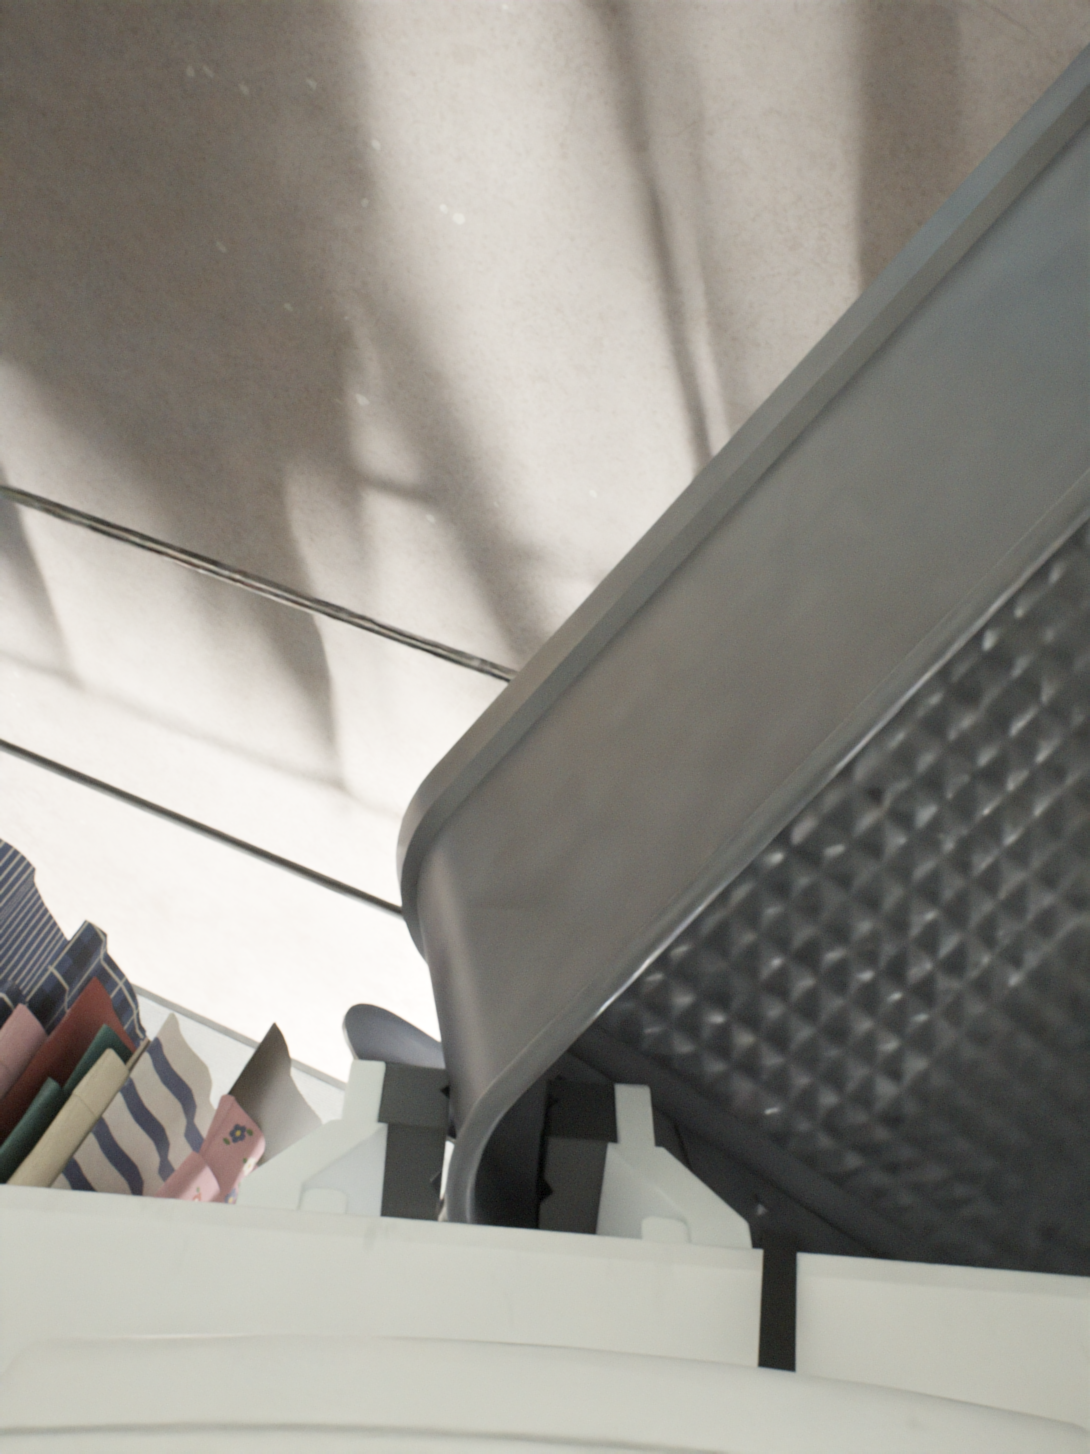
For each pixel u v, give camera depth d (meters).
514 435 2.112
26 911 1.938
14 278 2.338
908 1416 0.103
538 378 2.029
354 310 2.089
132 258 2.204
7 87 2.094
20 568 2.850
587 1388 0.101
